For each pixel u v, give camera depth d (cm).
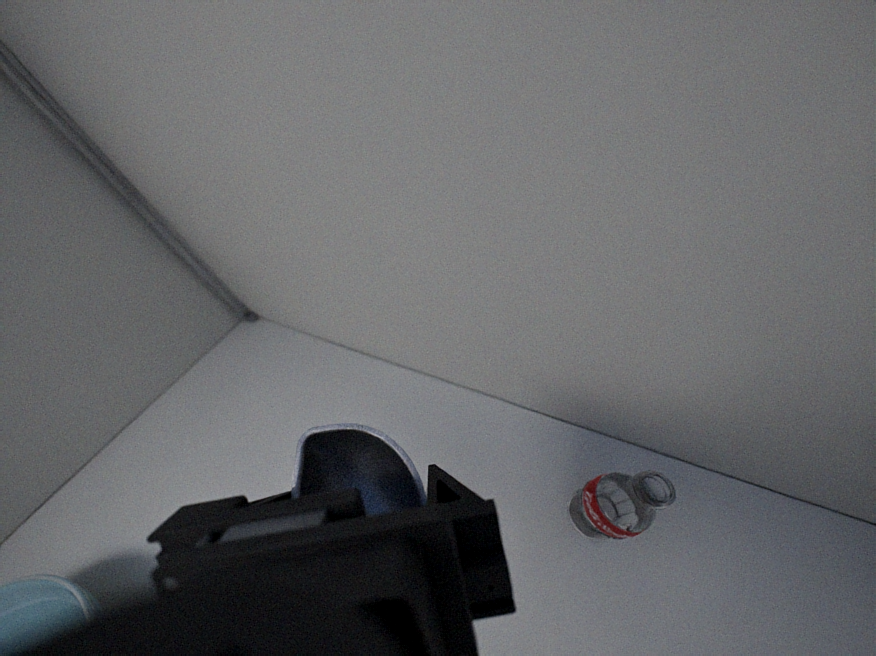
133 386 48.7
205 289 55.2
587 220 18.4
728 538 29.7
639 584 28.4
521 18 12.8
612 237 18.5
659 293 20.0
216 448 44.2
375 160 21.6
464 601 9.8
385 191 23.3
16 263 34.8
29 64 30.1
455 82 15.8
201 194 35.3
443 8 13.7
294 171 25.9
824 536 28.6
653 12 11.2
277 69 19.4
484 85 15.3
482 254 24.0
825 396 20.4
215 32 19.2
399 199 23.4
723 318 19.4
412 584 7.9
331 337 53.6
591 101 14.0
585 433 38.5
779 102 11.5
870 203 12.5
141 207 42.7
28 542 38.6
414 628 9.9
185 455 44.1
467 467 37.7
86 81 28.3
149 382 50.6
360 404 45.9
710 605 26.8
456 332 34.6
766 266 16.0
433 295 31.0
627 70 12.7
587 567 29.8
